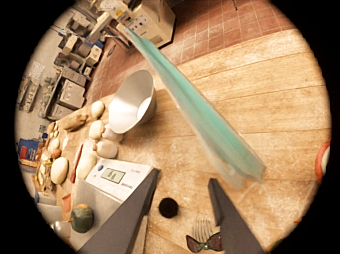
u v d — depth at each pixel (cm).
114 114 46.7
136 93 48.3
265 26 124.0
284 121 22.2
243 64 30.2
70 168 75.2
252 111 26.1
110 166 42.7
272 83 25.1
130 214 5.4
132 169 36.4
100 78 379.1
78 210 29.7
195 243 23.1
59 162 74.4
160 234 29.4
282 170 20.3
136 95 48.6
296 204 17.5
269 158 22.0
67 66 409.6
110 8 156.9
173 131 36.6
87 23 441.7
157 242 29.1
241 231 5.2
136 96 48.7
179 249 25.7
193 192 28.2
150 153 39.2
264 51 27.9
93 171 45.6
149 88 44.6
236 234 5.0
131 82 47.0
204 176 27.9
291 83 23.0
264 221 19.4
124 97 48.6
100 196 32.7
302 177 18.2
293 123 21.2
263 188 21.1
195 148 31.1
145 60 247.7
